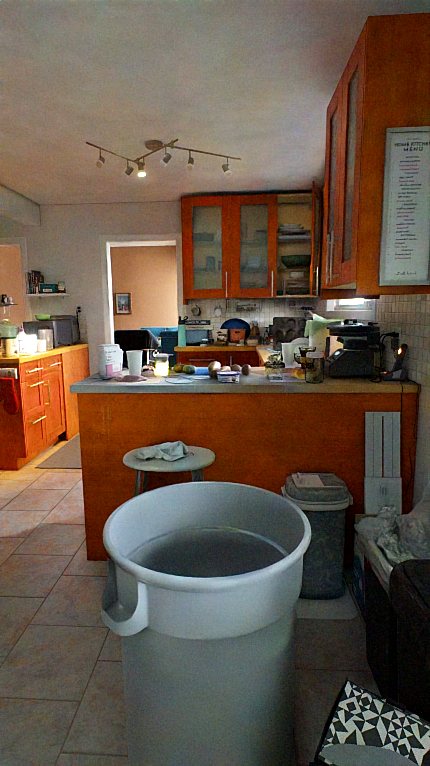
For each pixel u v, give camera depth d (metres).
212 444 2.099
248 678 1.000
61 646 1.670
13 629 1.763
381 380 2.108
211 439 2.095
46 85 2.241
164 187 4.111
